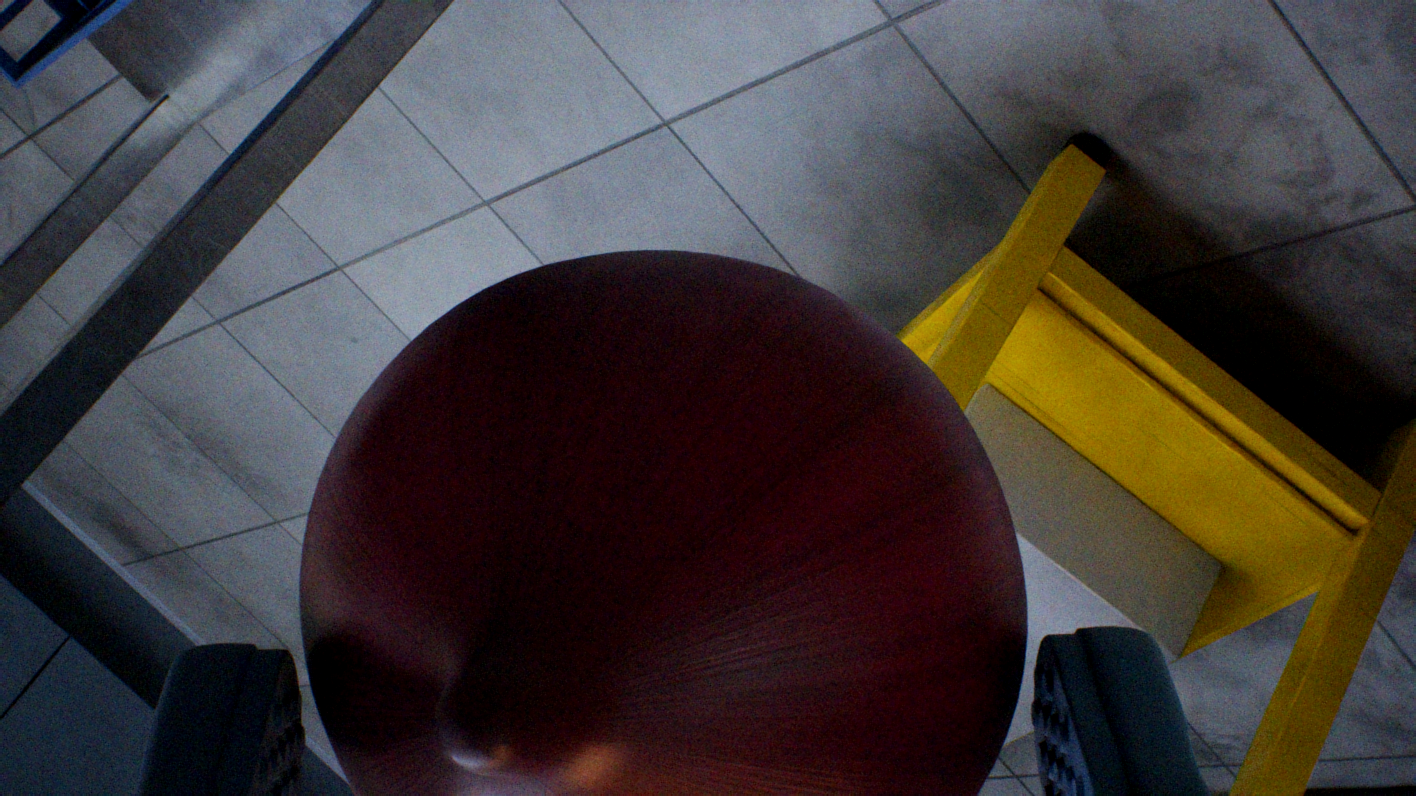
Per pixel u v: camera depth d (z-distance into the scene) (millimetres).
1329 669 1635
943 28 1744
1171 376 1694
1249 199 1718
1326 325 1776
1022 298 1656
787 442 201
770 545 197
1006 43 1723
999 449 1765
